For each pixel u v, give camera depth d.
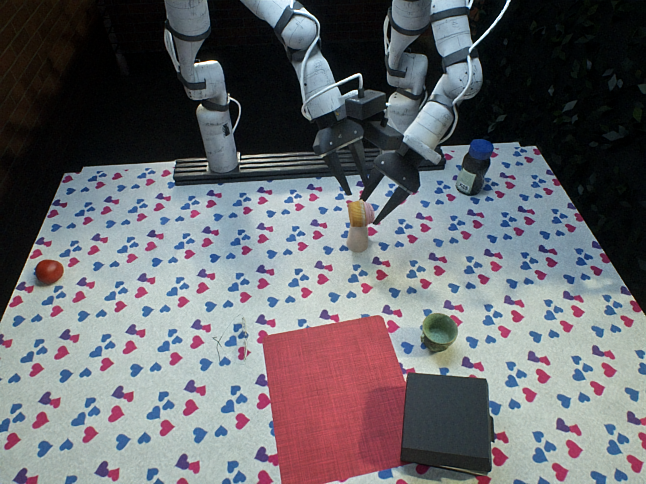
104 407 0.966
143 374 1.015
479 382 0.886
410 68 1.203
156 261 1.228
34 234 2.424
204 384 1.000
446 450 0.815
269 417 0.953
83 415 0.955
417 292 1.162
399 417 0.951
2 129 2.214
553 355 1.045
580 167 1.959
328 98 0.918
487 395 0.878
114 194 1.403
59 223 1.322
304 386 0.996
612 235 1.794
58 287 1.172
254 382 1.003
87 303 1.139
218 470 0.885
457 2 0.873
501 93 2.614
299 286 1.174
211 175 1.397
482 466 0.812
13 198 2.262
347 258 1.235
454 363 1.033
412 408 0.880
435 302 1.142
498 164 1.498
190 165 1.432
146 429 0.936
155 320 1.107
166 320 1.107
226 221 1.327
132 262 1.226
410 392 0.902
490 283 1.180
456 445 0.817
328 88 0.828
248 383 1.002
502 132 2.547
